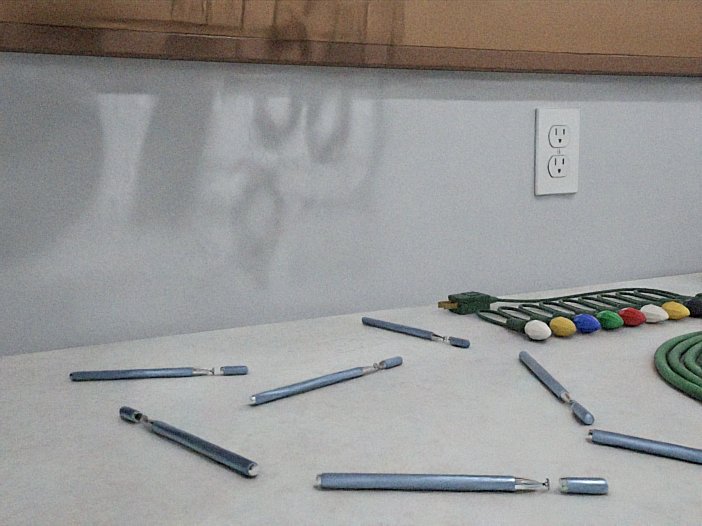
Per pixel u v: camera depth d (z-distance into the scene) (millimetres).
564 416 401
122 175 638
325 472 318
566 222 858
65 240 626
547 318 604
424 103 756
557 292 803
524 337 592
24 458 367
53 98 607
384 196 751
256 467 330
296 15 666
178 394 465
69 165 619
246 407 434
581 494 306
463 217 796
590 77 843
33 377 520
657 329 607
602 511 290
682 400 424
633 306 648
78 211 627
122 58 625
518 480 307
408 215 766
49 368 544
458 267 803
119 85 627
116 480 335
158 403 448
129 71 629
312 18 673
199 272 679
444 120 769
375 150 739
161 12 616
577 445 359
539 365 482
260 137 686
